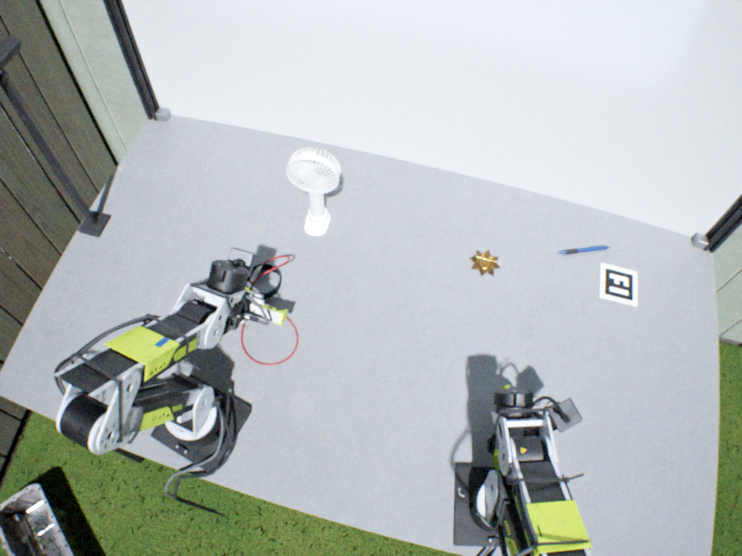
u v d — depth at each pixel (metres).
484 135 1.125
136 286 1.101
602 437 0.957
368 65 1.047
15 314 1.588
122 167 1.260
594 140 1.040
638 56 0.838
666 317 1.080
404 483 0.920
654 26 0.776
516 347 1.046
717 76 0.806
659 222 1.180
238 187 1.228
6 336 1.561
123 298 1.087
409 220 1.188
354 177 1.245
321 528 1.607
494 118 1.075
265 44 1.064
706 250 1.162
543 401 0.993
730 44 0.744
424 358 1.034
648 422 0.969
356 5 0.927
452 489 0.914
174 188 1.227
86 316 1.065
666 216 1.155
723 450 1.709
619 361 1.032
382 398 0.995
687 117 0.907
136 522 1.593
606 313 1.084
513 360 1.033
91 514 1.596
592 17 0.806
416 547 1.581
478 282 1.115
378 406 0.987
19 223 1.516
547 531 0.589
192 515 1.614
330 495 0.908
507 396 0.781
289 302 1.088
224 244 1.153
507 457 0.711
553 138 1.072
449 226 1.182
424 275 1.122
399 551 1.575
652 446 0.946
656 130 0.961
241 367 1.020
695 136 0.937
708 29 0.739
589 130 1.022
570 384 1.009
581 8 0.798
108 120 1.764
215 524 1.603
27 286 1.623
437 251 1.150
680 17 0.742
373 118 1.176
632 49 0.830
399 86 1.074
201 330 0.757
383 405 0.988
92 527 1.575
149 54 1.166
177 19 1.053
